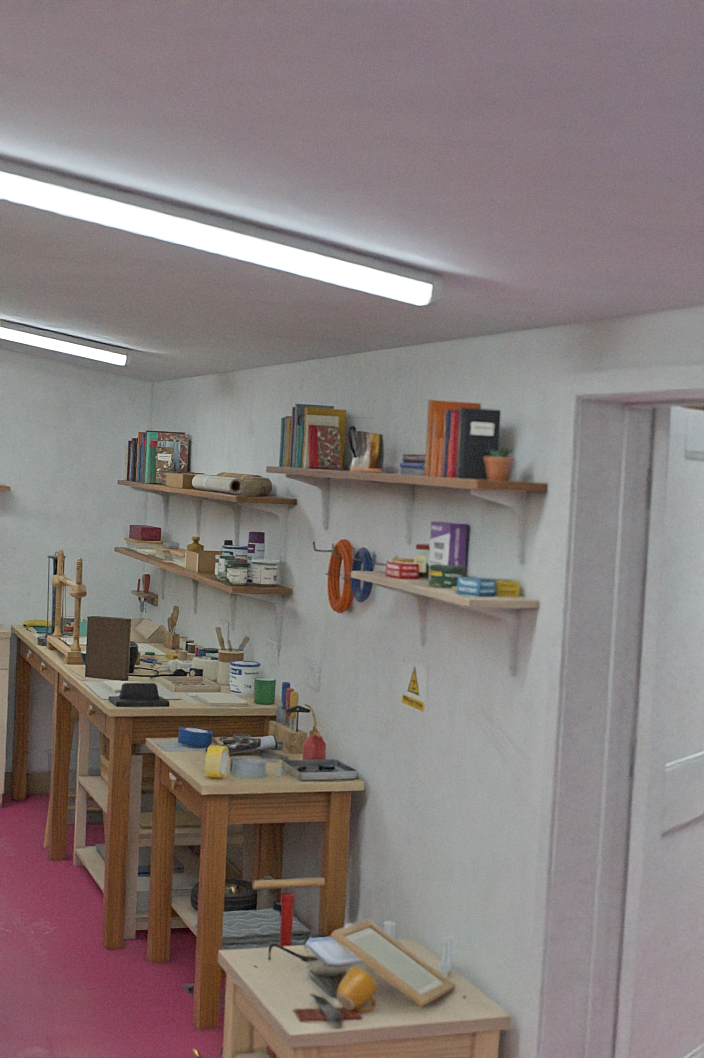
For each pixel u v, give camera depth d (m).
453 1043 3.915
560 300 3.547
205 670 6.327
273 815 4.938
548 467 3.921
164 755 5.271
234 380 6.701
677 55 1.817
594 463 3.792
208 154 2.790
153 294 4.785
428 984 4.028
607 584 3.824
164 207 3.286
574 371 3.808
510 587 4.001
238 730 5.773
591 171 2.402
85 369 8.063
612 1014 3.901
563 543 3.800
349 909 5.153
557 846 3.817
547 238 2.934
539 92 2.062
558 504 3.831
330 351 5.356
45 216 3.763
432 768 4.544
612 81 1.958
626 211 2.608
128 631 6.217
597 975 3.865
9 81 2.538
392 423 4.939
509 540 4.117
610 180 2.432
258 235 3.361
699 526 4.046
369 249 3.389
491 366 4.259
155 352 6.577
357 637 5.171
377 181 2.746
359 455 4.783
